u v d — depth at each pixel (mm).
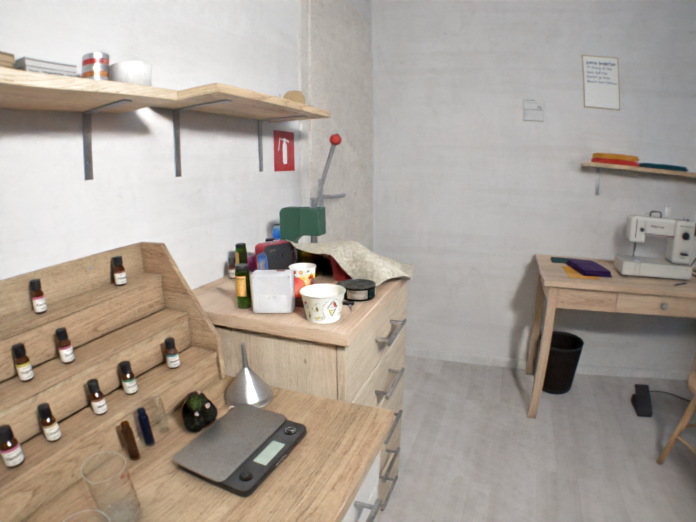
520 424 1864
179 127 971
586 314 2224
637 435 1612
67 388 571
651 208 1940
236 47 1143
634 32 1740
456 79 2203
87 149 721
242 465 574
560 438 1707
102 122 749
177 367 770
